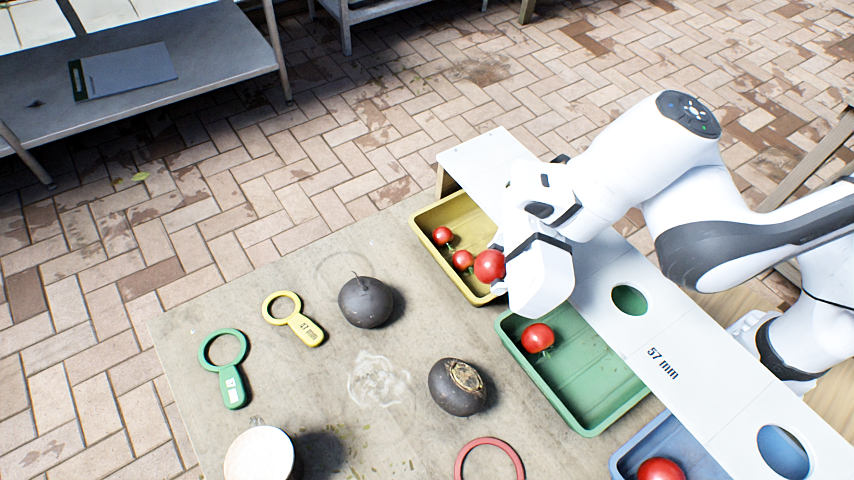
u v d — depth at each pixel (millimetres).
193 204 1985
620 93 2571
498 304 852
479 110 2430
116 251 1833
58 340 1619
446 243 899
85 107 1940
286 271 869
